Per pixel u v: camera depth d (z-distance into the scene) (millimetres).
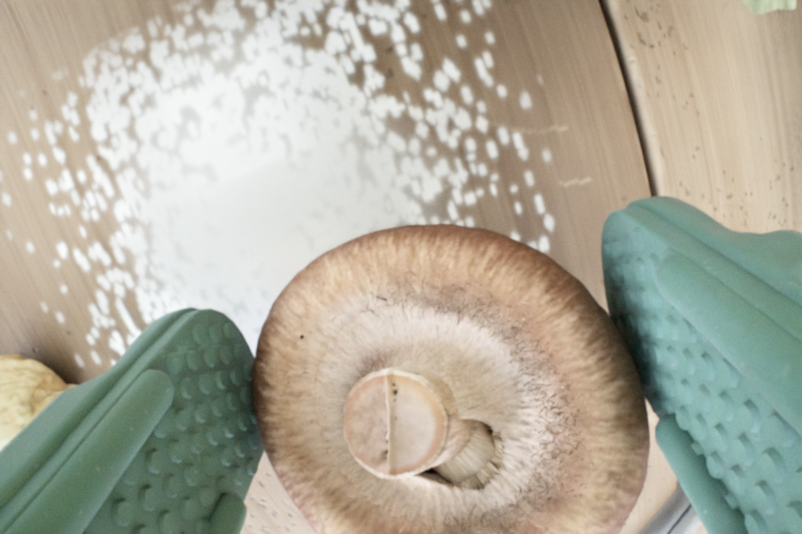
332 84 78
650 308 55
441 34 79
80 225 76
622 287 64
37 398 68
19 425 63
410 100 82
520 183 90
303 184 82
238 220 81
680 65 89
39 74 66
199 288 83
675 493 129
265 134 78
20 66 65
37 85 67
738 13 87
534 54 83
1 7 61
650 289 52
